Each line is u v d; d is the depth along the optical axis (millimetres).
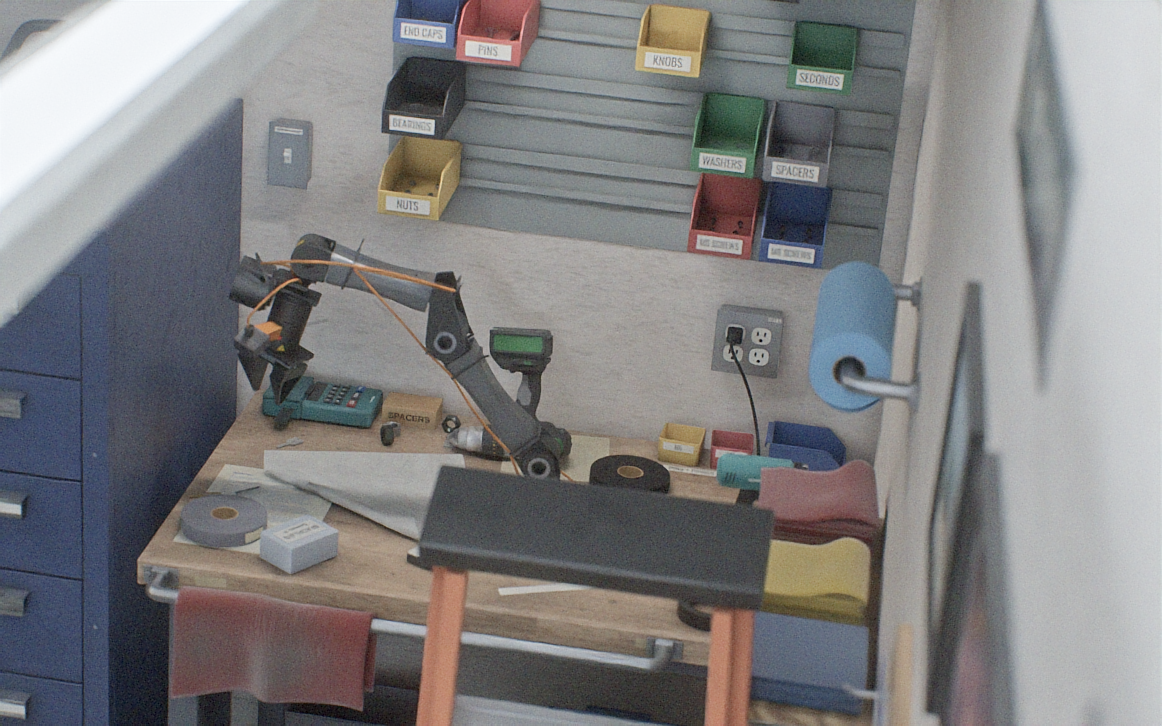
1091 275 1113
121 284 3455
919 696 1993
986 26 2315
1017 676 1212
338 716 4386
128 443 3597
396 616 3557
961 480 1630
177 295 3762
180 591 3511
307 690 3532
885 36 3815
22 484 3545
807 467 3609
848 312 2834
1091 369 1064
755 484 3606
